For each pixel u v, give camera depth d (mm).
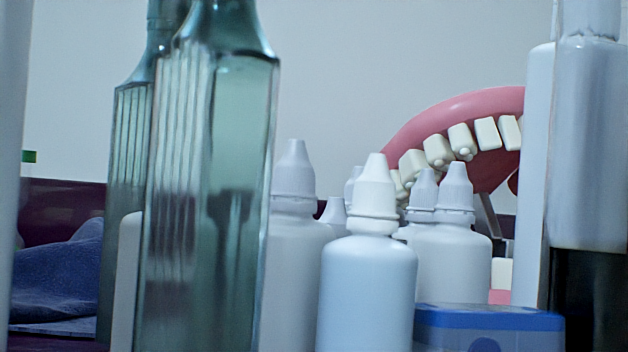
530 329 353
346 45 819
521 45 901
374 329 326
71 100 718
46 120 710
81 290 478
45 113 710
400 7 842
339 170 819
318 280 368
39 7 707
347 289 328
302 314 364
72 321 461
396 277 328
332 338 330
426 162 684
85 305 468
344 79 819
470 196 449
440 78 862
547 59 446
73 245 481
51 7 710
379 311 326
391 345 328
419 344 355
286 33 794
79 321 461
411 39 848
